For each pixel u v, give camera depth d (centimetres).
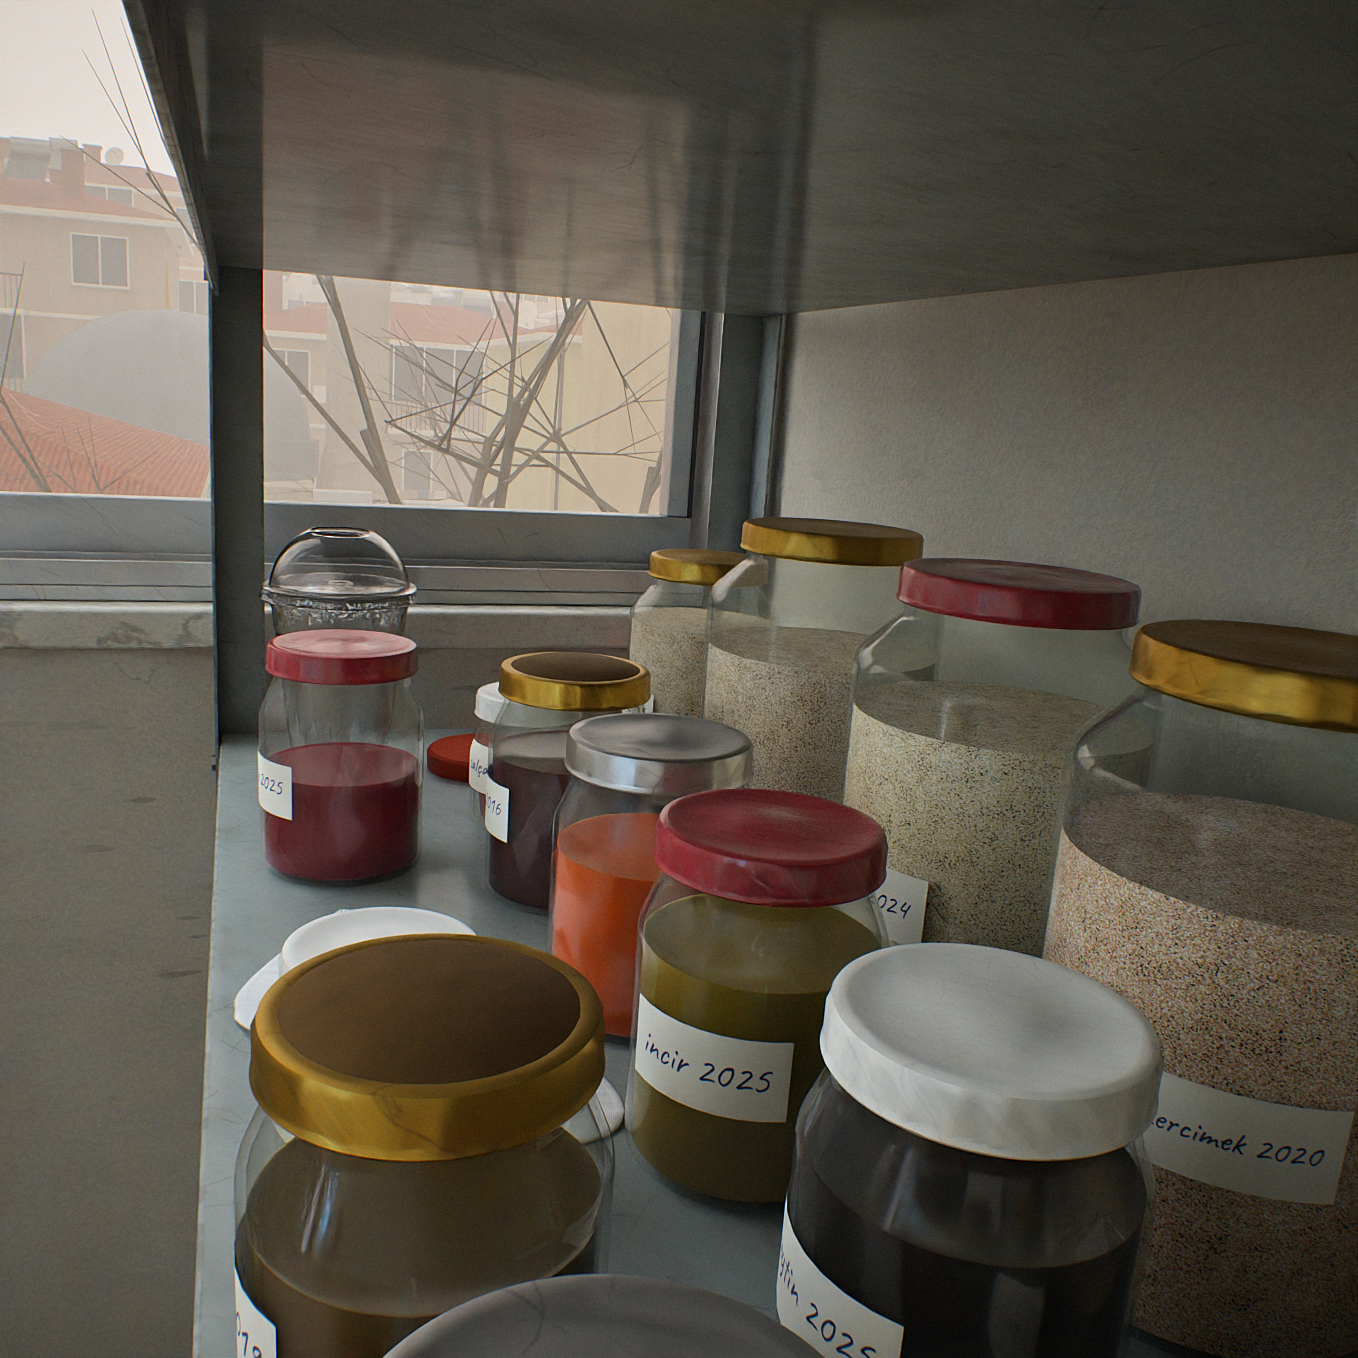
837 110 30.0
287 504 97.4
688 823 41.0
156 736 92.4
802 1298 29.0
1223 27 21.8
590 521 106.0
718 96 29.4
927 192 39.7
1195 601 54.9
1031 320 66.0
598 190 43.8
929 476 76.2
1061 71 25.3
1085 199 38.9
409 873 66.9
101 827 92.7
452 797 80.0
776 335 94.6
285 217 56.4
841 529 63.2
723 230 51.5
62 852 92.2
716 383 103.9
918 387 77.2
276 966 54.5
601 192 44.2
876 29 23.5
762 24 23.7
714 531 100.0
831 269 62.3
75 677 89.5
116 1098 98.1
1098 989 30.5
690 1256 38.1
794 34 24.2
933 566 50.1
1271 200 36.6
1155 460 57.2
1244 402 52.0
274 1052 25.1
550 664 62.3
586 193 44.6
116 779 92.2
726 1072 38.9
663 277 72.0
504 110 32.4
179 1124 100.4
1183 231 43.3
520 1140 24.8
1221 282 53.1
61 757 90.5
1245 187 35.1
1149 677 35.2
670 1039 39.8
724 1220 39.9
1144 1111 26.7
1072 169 34.6
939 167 35.7
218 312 83.9
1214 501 53.7
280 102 33.0
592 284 79.2
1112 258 51.1
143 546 94.6
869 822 42.1
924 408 76.6
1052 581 47.8
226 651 89.5
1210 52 23.2
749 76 27.5
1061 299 63.6
